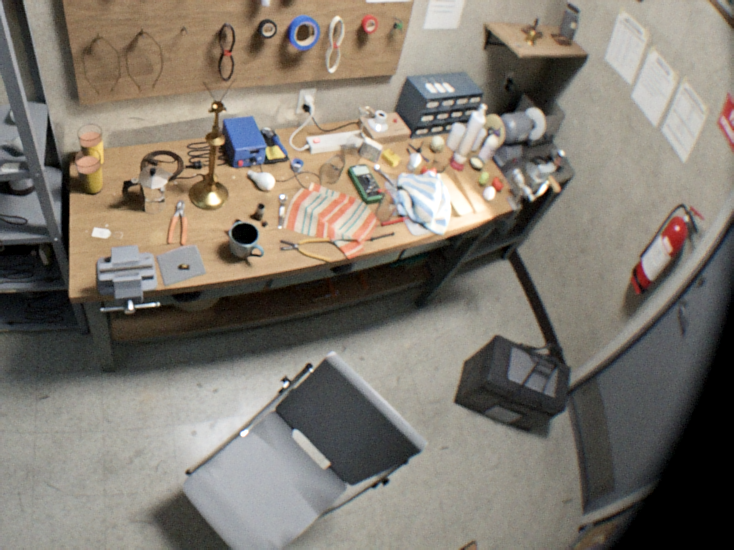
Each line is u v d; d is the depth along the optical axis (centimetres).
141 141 164.8
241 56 135.8
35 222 151.3
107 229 137.0
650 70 50.2
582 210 102.7
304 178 138.0
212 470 109.4
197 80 142.6
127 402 170.2
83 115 156.7
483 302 152.3
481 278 162.8
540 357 93.7
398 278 163.0
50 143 164.1
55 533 127.0
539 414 79.9
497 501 70.2
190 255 124.3
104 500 136.6
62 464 151.6
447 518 80.0
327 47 131.6
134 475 143.6
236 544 87.5
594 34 86.4
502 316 140.9
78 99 152.1
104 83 144.0
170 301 130.3
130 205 142.9
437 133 139.2
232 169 147.2
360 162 137.9
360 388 86.2
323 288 171.2
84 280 124.1
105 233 135.7
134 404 169.0
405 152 136.4
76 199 148.6
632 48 60.8
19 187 158.1
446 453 105.2
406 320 164.0
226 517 95.5
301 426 109.7
